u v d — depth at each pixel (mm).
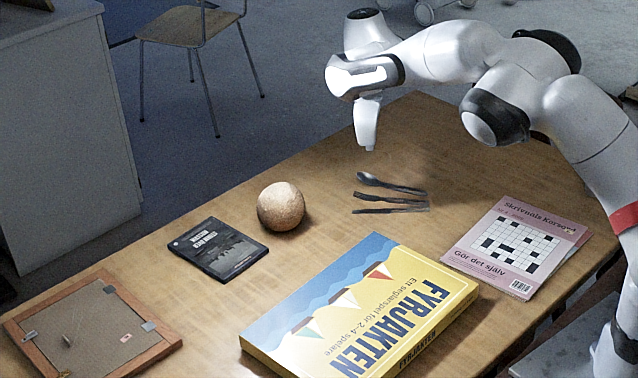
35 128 2624
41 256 2848
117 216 3027
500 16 4526
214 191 3208
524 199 1807
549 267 1596
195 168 3358
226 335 1499
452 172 1913
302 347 1405
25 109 2569
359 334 1424
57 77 2606
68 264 2868
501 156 1960
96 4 2605
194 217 1818
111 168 2916
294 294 1521
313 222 1778
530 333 1621
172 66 4201
